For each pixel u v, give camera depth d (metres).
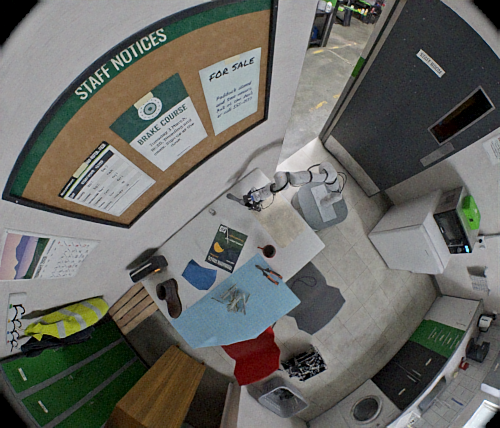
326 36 2.191
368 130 1.331
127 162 0.429
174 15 0.168
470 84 0.300
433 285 1.771
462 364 0.679
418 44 0.419
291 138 2.077
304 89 2.228
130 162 0.438
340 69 2.356
